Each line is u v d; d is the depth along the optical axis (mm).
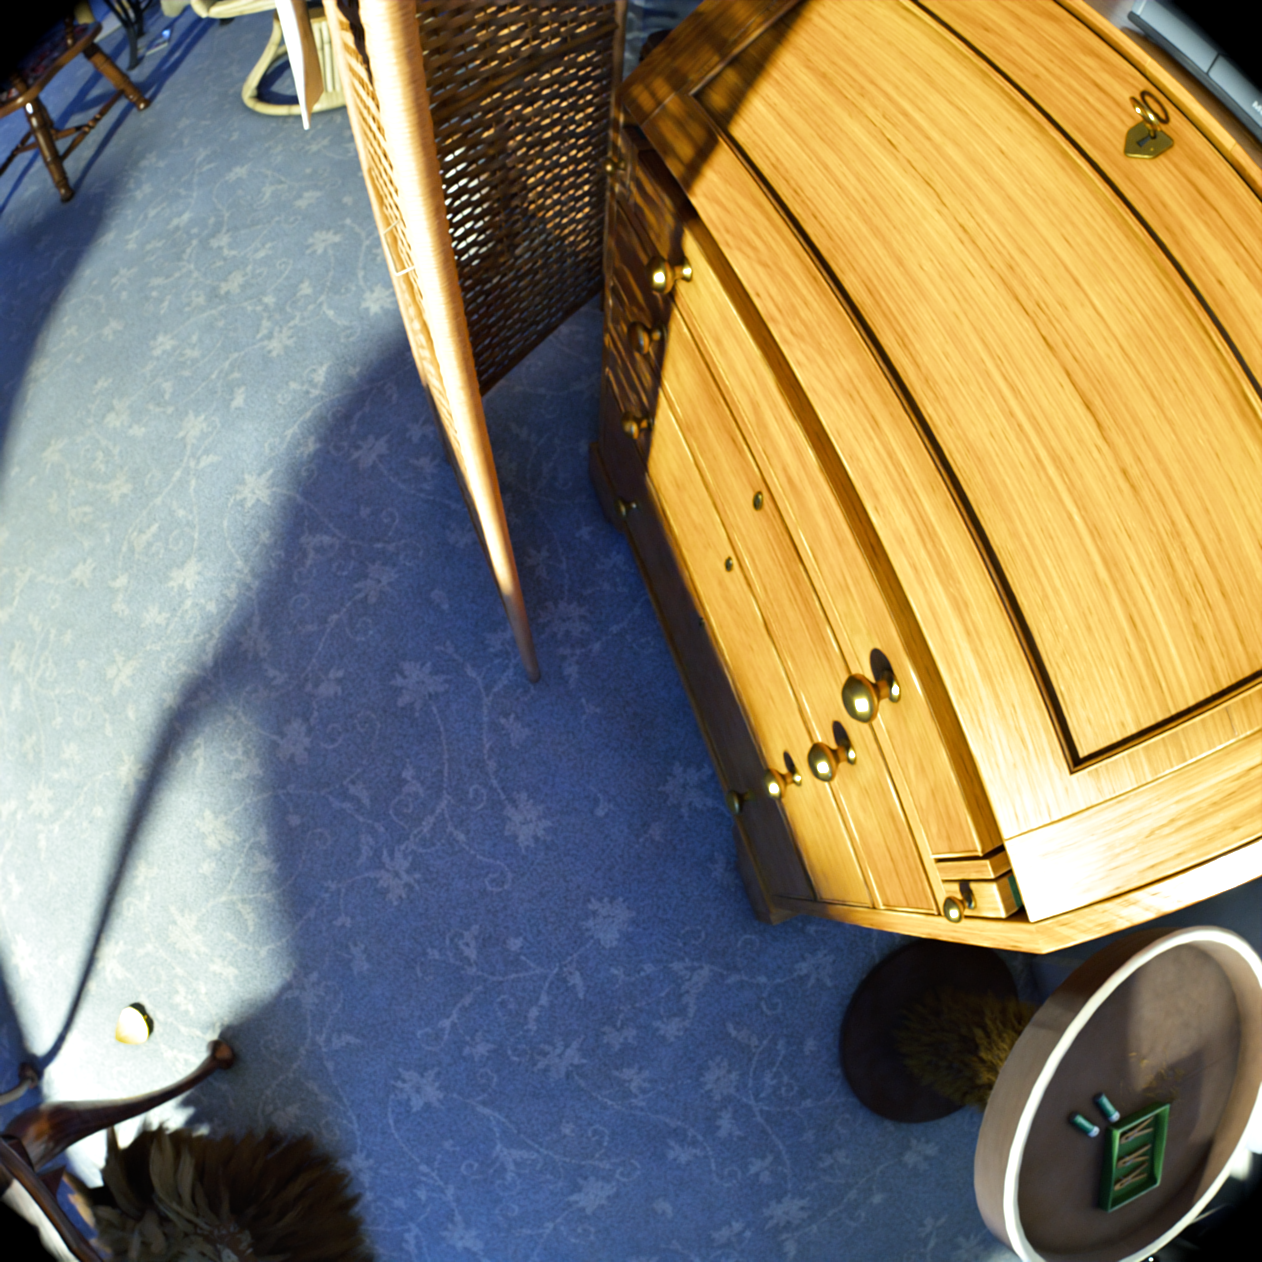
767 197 418
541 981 1015
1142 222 265
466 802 1084
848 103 372
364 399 1267
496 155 787
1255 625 255
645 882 1065
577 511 1222
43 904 971
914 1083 965
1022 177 307
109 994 942
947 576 375
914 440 381
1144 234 260
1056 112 281
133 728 1077
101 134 1567
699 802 1102
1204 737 276
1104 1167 480
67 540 1164
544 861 1066
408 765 1094
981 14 292
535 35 661
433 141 261
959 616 372
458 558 1189
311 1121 920
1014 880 384
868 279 387
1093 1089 511
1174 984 540
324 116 1534
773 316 436
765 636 662
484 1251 872
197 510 1193
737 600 708
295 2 244
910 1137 955
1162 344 273
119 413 1247
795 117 401
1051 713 330
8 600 1122
